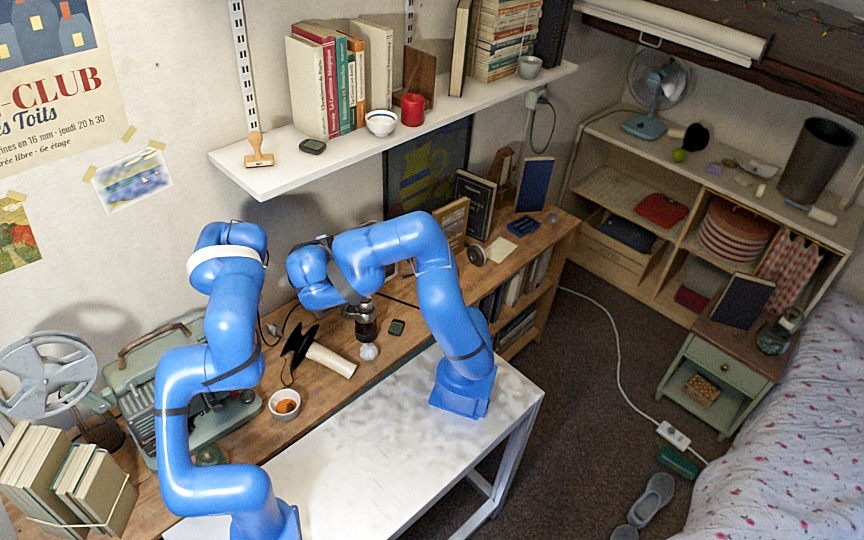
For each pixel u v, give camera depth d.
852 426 1.658
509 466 1.500
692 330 1.886
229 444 1.159
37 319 0.977
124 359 1.006
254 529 0.835
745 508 1.419
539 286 2.115
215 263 0.851
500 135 1.944
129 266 1.085
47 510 0.862
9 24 0.707
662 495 1.783
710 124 2.381
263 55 1.075
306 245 1.001
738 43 1.413
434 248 0.922
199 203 1.141
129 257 1.075
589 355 2.361
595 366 2.314
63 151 0.868
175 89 0.971
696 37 1.498
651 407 2.161
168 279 1.178
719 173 2.104
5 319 0.925
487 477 1.883
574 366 2.306
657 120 2.382
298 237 1.427
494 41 1.392
